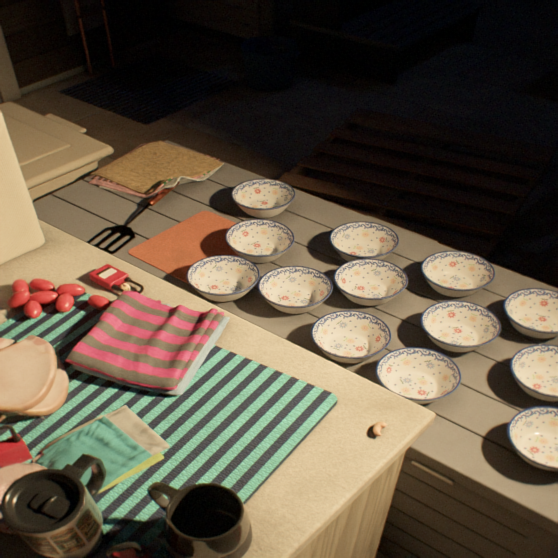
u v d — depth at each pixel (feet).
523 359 5.021
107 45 12.698
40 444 3.517
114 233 6.275
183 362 3.792
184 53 13.256
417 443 4.652
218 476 3.381
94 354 3.810
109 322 3.978
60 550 2.840
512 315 5.430
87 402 3.709
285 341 4.041
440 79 12.459
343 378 3.839
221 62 12.975
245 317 5.514
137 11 12.762
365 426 3.606
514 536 4.686
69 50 12.195
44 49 11.841
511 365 4.885
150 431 3.539
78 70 12.614
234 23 13.191
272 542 3.146
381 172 10.309
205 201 6.645
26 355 3.571
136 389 3.772
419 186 9.450
